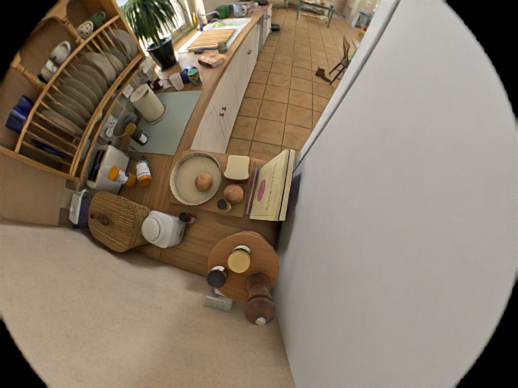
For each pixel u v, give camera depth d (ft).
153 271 1.751
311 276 0.804
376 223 0.398
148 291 1.233
